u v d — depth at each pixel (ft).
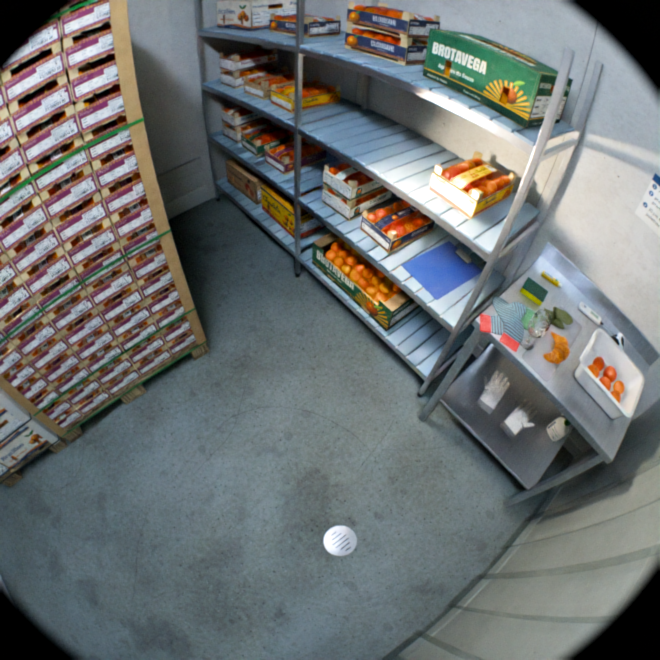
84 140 2.898
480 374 5.811
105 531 4.781
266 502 5.386
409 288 5.211
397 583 4.676
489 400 5.542
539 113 2.700
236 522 5.167
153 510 5.128
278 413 6.245
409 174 4.460
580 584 2.300
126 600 4.132
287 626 4.227
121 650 3.511
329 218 5.960
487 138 4.375
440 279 5.313
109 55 2.603
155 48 5.384
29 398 4.292
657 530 1.789
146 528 4.936
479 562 4.805
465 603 4.190
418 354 6.226
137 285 4.790
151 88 6.080
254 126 7.353
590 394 3.420
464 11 3.216
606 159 3.073
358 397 6.468
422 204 4.165
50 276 3.550
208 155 8.428
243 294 7.622
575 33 2.293
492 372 5.837
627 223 3.262
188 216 9.001
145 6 4.408
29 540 4.316
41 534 4.460
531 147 2.650
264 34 4.547
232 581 4.605
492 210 4.169
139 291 4.797
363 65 3.522
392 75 3.324
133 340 5.281
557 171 3.784
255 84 5.646
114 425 5.885
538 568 3.454
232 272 7.948
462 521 5.236
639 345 3.735
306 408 6.319
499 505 5.358
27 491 4.868
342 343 7.066
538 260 4.592
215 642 3.943
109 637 3.616
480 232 3.899
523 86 2.472
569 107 3.084
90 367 4.946
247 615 4.291
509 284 5.402
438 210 4.061
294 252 7.441
